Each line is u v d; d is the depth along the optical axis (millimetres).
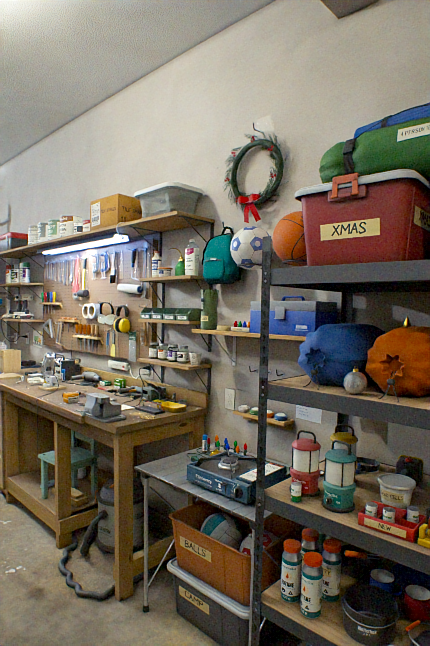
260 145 2199
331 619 1358
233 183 2280
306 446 1416
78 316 3445
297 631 1342
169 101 2699
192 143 2555
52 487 2962
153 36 2431
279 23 2099
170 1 2133
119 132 3093
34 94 3124
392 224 1182
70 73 2836
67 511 2575
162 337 2769
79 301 3430
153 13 2228
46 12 2210
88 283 3328
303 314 1786
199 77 2505
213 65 2424
